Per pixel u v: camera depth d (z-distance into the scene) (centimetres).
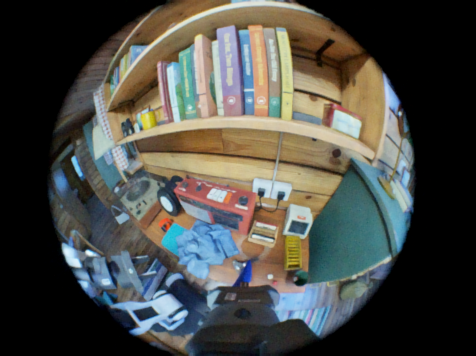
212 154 50.6
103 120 30.6
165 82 19.5
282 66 10.2
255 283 27.2
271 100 16.4
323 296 30.7
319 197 42.4
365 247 8.1
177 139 51.2
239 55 11.8
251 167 47.0
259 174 47.7
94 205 131.1
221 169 53.6
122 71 14.1
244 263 33.0
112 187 95.4
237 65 12.6
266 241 39.1
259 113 18.5
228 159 48.5
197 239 43.5
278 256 35.0
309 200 45.8
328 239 30.0
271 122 15.3
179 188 44.6
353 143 10.2
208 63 14.5
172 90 18.8
